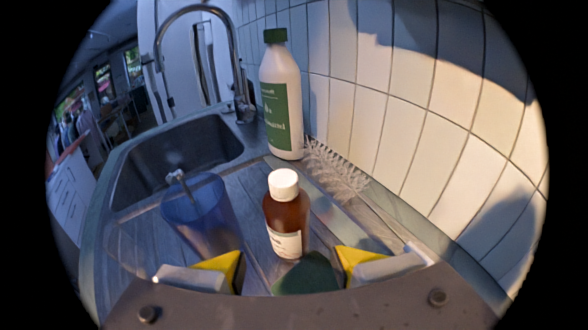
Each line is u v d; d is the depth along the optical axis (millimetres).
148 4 649
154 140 532
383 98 230
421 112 189
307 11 263
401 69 186
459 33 98
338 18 221
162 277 50
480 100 115
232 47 382
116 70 4274
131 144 496
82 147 1166
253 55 514
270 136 350
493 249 130
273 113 307
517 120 77
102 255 174
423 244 201
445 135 172
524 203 83
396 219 243
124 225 241
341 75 277
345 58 253
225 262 75
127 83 4970
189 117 604
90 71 3201
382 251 207
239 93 462
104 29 1568
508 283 87
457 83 133
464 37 95
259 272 198
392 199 273
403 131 224
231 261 77
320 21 251
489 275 131
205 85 1175
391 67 200
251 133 459
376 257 73
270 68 261
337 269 81
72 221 606
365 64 229
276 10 324
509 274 91
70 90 2682
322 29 258
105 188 317
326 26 248
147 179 556
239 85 449
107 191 302
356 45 225
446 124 166
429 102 178
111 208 270
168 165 602
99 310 89
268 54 256
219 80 1098
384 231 227
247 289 183
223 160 712
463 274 153
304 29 291
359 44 219
